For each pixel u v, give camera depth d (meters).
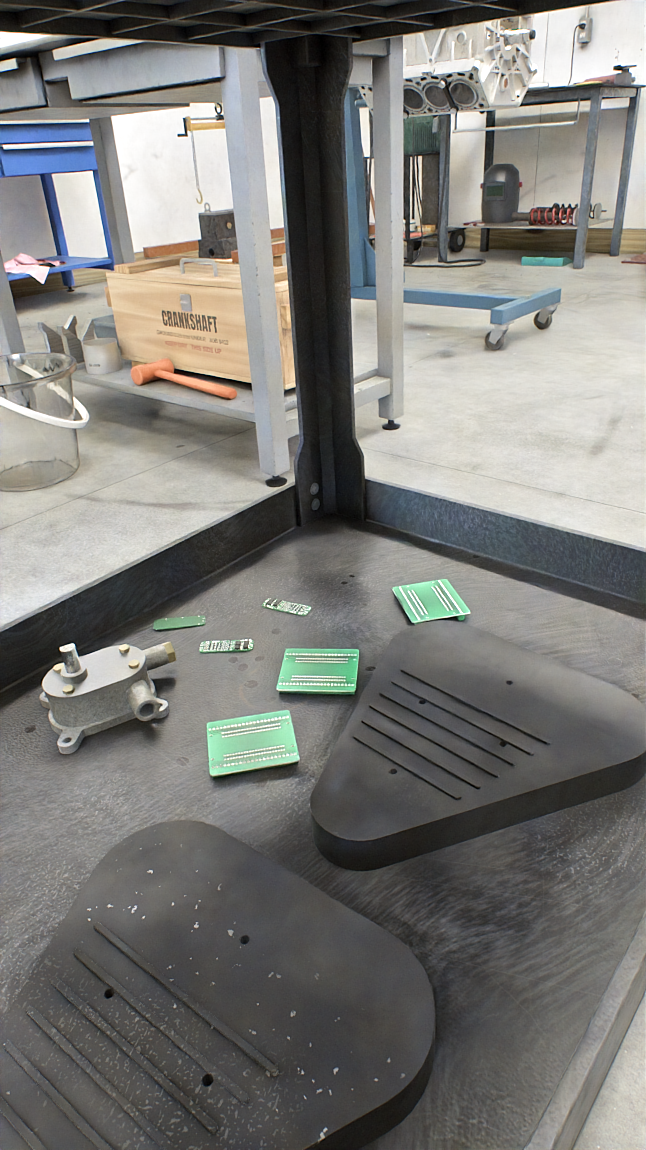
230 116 1.329
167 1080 0.411
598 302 3.293
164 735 0.712
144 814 0.627
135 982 0.464
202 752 0.689
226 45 0.775
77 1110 0.403
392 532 1.058
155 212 4.834
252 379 1.572
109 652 0.755
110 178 2.264
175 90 1.419
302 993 0.452
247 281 1.466
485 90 2.365
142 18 0.649
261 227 1.418
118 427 2.117
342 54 0.815
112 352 2.005
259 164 1.372
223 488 1.689
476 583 0.924
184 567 0.940
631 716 0.650
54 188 4.176
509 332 2.882
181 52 1.325
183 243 4.869
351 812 0.573
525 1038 0.455
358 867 0.564
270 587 0.943
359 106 2.686
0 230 4.124
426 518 1.023
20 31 0.621
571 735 0.633
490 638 0.762
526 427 1.932
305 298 0.958
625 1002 0.410
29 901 0.559
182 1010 0.447
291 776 0.656
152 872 0.535
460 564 0.967
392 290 1.786
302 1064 0.417
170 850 0.551
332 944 0.479
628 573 0.862
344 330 0.969
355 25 0.719
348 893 0.550
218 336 1.785
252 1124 0.393
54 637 0.818
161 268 1.967
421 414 2.071
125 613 0.886
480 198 4.963
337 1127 0.389
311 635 0.845
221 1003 0.449
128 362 2.113
